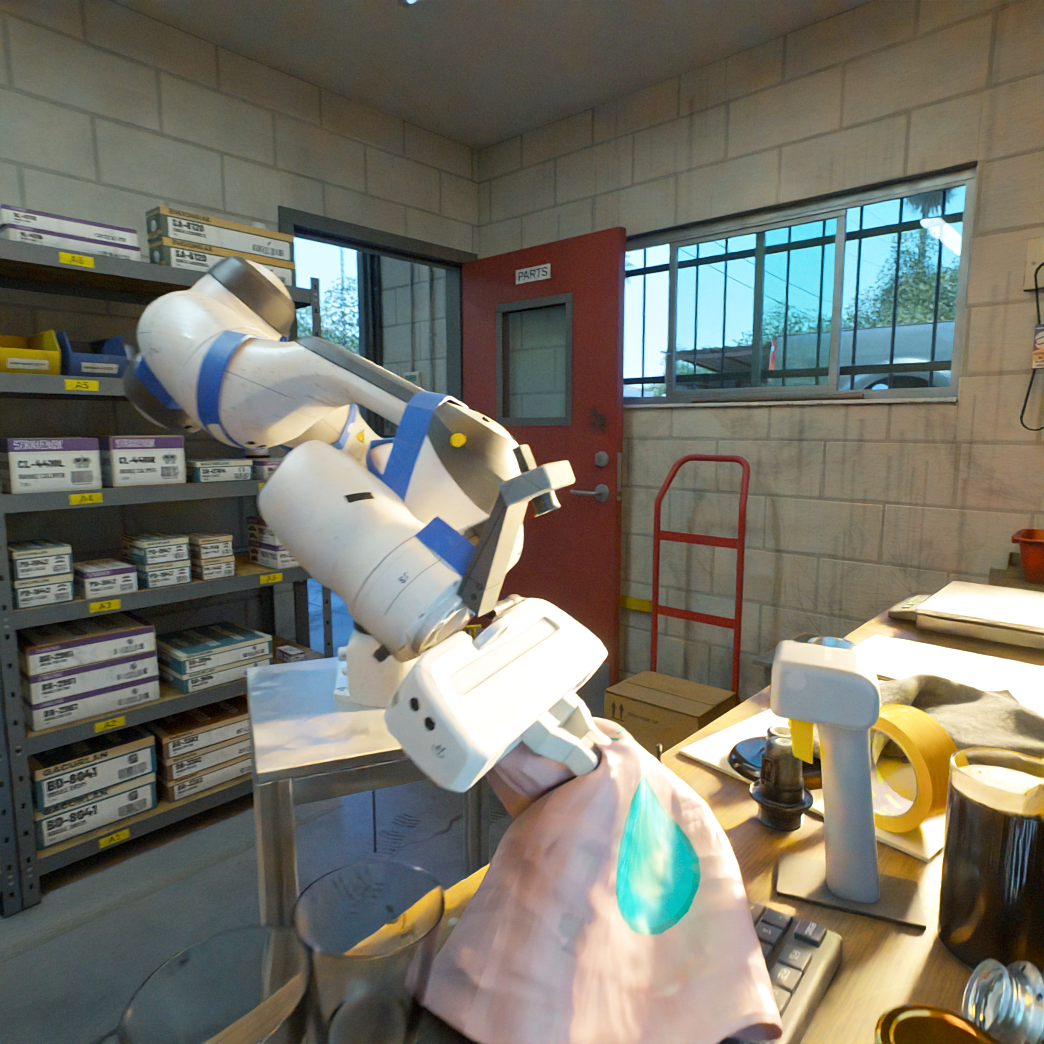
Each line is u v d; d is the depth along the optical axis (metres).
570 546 3.055
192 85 2.407
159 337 0.666
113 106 2.239
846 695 0.507
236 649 2.250
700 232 2.711
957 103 2.082
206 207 2.477
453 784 0.401
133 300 2.311
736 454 2.655
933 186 2.180
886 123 2.210
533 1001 0.394
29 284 2.101
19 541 1.954
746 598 2.685
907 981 0.465
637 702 2.364
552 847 0.433
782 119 2.421
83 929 1.783
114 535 2.350
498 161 3.306
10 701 1.790
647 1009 0.414
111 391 1.901
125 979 1.621
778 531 2.575
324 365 0.628
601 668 3.000
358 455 1.039
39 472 1.813
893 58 2.181
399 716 0.418
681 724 2.259
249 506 2.691
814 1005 0.432
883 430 2.304
